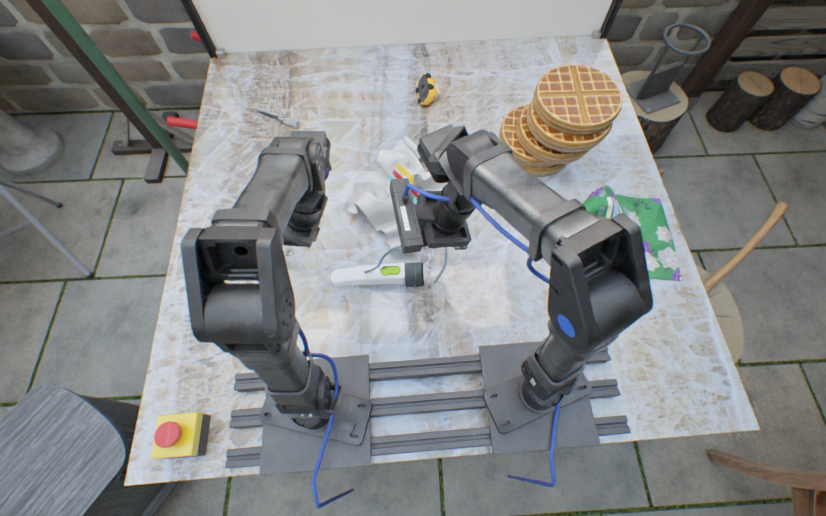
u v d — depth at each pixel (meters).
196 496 1.504
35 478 1.065
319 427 0.721
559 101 0.865
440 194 0.659
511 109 1.121
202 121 1.096
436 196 0.617
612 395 0.776
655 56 2.172
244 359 0.476
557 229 0.418
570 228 0.415
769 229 1.532
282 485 1.520
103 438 1.106
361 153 1.054
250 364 0.489
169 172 2.120
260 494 1.507
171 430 0.700
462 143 0.548
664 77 1.912
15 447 1.095
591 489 1.520
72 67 2.036
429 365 0.802
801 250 1.948
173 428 0.702
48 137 2.135
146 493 1.298
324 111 1.114
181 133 2.092
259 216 0.430
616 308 0.419
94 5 1.773
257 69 1.181
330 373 0.784
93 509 1.106
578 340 0.431
